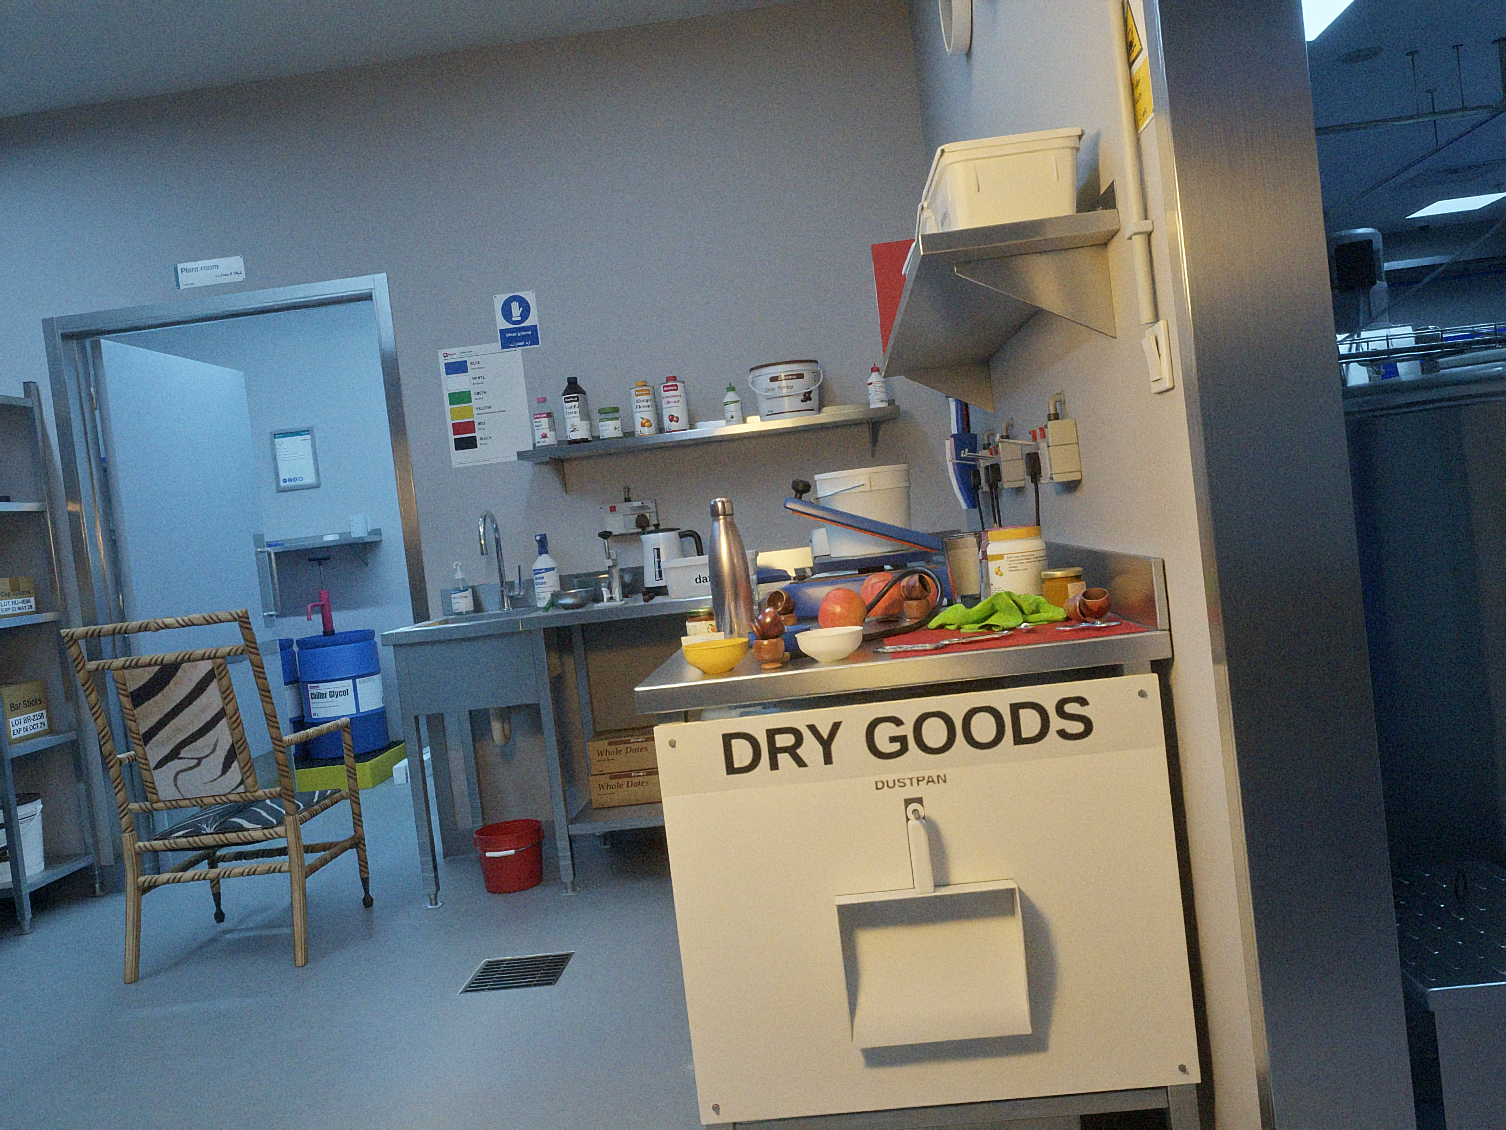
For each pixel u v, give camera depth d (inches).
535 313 179.66
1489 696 88.68
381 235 180.76
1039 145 71.35
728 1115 72.38
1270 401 58.34
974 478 135.28
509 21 170.88
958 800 70.80
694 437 169.13
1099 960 70.64
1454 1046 64.77
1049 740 70.32
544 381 180.07
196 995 135.66
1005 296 89.98
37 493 183.91
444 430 181.29
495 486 181.13
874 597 90.23
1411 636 91.33
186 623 137.52
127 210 183.04
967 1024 69.97
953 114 139.11
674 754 71.73
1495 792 89.01
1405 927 73.06
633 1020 114.41
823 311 177.11
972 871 70.91
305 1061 113.81
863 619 84.78
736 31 176.36
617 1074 103.34
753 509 178.86
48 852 187.70
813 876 71.51
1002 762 70.54
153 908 174.88
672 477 179.43
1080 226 70.58
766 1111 72.22
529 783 182.54
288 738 144.78
